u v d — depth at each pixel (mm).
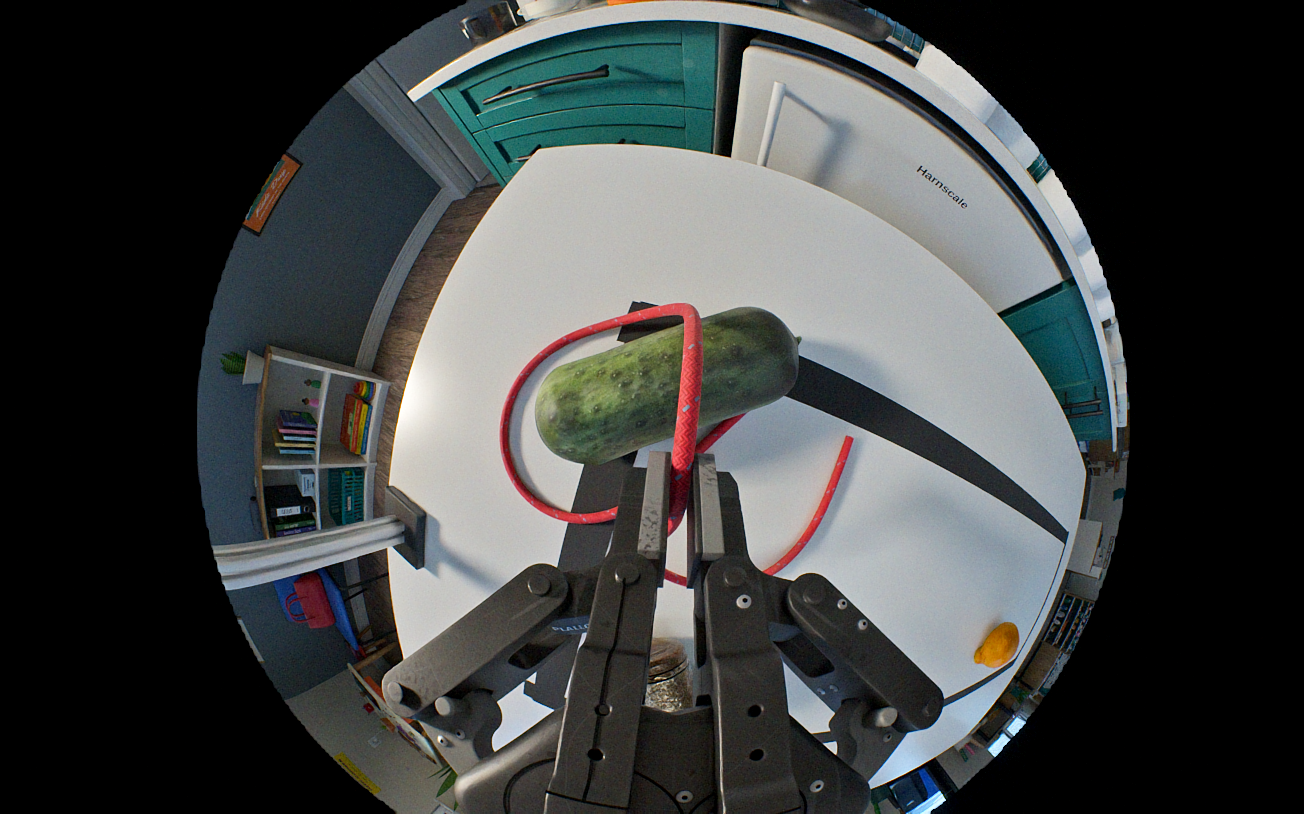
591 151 197
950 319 165
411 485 190
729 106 253
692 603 171
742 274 180
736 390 131
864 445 168
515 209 198
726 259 181
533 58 110
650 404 128
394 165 542
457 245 1044
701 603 61
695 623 65
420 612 185
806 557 167
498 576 181
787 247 179
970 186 101
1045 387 141
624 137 287
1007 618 126
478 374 189
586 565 176
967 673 127
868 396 169
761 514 171
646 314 158
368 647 784
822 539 167
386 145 398
